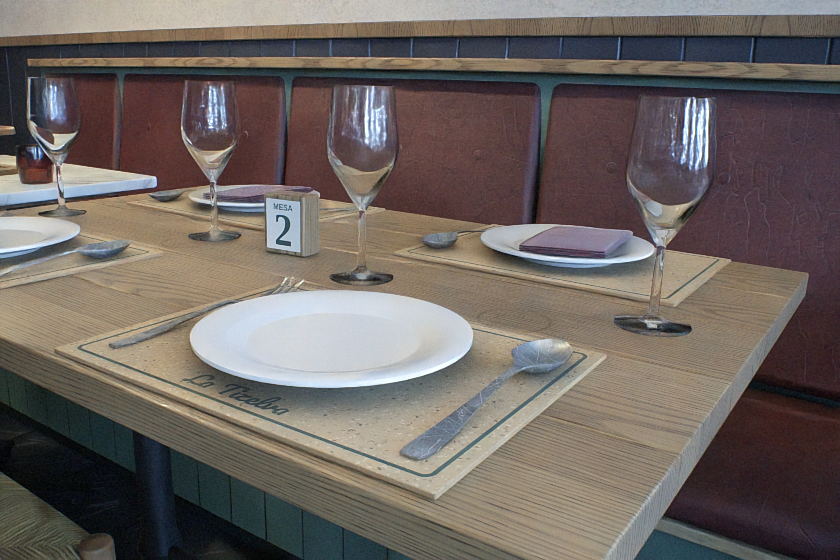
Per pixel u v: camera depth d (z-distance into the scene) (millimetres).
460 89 1506
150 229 1004
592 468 406
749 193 1215
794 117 1167
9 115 2614
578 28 1368
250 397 473
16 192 1292
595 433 448
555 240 865
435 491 371
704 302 736
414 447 412
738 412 1152
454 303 706
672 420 467
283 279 771
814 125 1152
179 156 2013
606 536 344
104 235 961
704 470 971
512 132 1449
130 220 1063
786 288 796
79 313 642
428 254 886
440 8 1554
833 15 1132
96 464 1848
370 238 989
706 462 992
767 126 1191
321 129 1722
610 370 548
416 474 386
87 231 983
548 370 517
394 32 1600
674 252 940
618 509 367
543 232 915
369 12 1658
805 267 1176
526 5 1444
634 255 827
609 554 332
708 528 910
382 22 1613
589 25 1356
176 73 2001
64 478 1777
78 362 533
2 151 2692
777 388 1274
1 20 2548
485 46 1499
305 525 1369
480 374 523
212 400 467
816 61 1170
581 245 832
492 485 386
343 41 1700
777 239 1196
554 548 334
